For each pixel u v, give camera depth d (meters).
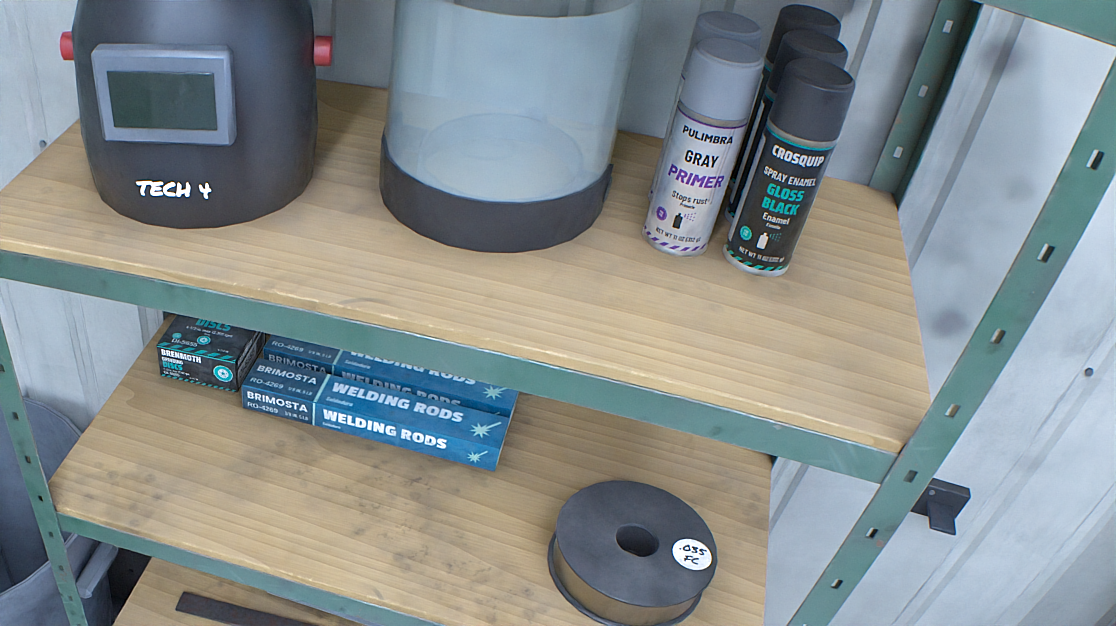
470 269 0.875
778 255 0.842
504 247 0.886
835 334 0.805
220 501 1.265
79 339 1.745
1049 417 1.108
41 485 1.239
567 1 0.999
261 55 0.814
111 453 1.330
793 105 0.738
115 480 1.297
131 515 1.256
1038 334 1.030
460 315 0.831
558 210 0.862
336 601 1.190
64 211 0.967
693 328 0.813
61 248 0.922
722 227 0.916
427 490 1.264
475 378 0.847
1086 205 0.516
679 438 1.310
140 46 0.786
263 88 0.837
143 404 1.392
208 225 0.930
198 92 0.799
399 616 1.163
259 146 0.875
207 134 0.831
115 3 0.790
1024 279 0.573
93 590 1.638
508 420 1.279
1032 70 0.825
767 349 0.793
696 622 1.113
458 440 1.263
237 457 1.315
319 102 1.103
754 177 0.810
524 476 1.274
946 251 1.015
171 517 1.251
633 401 0.798
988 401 1.127
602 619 1.118
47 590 1.588
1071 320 0.996
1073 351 1.022
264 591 1.702
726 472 1.266
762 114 0.832
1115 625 1.114
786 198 0.795
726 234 0.908
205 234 0.927
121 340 1.692
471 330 0.817
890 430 0.726
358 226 0.926
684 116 0.791
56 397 1.884
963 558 1.330
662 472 1.270
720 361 0.784
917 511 1.278
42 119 1.399
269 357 1.402
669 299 0.840
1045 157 0.882
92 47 0.827
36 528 2.119
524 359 0.811
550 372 0.810
